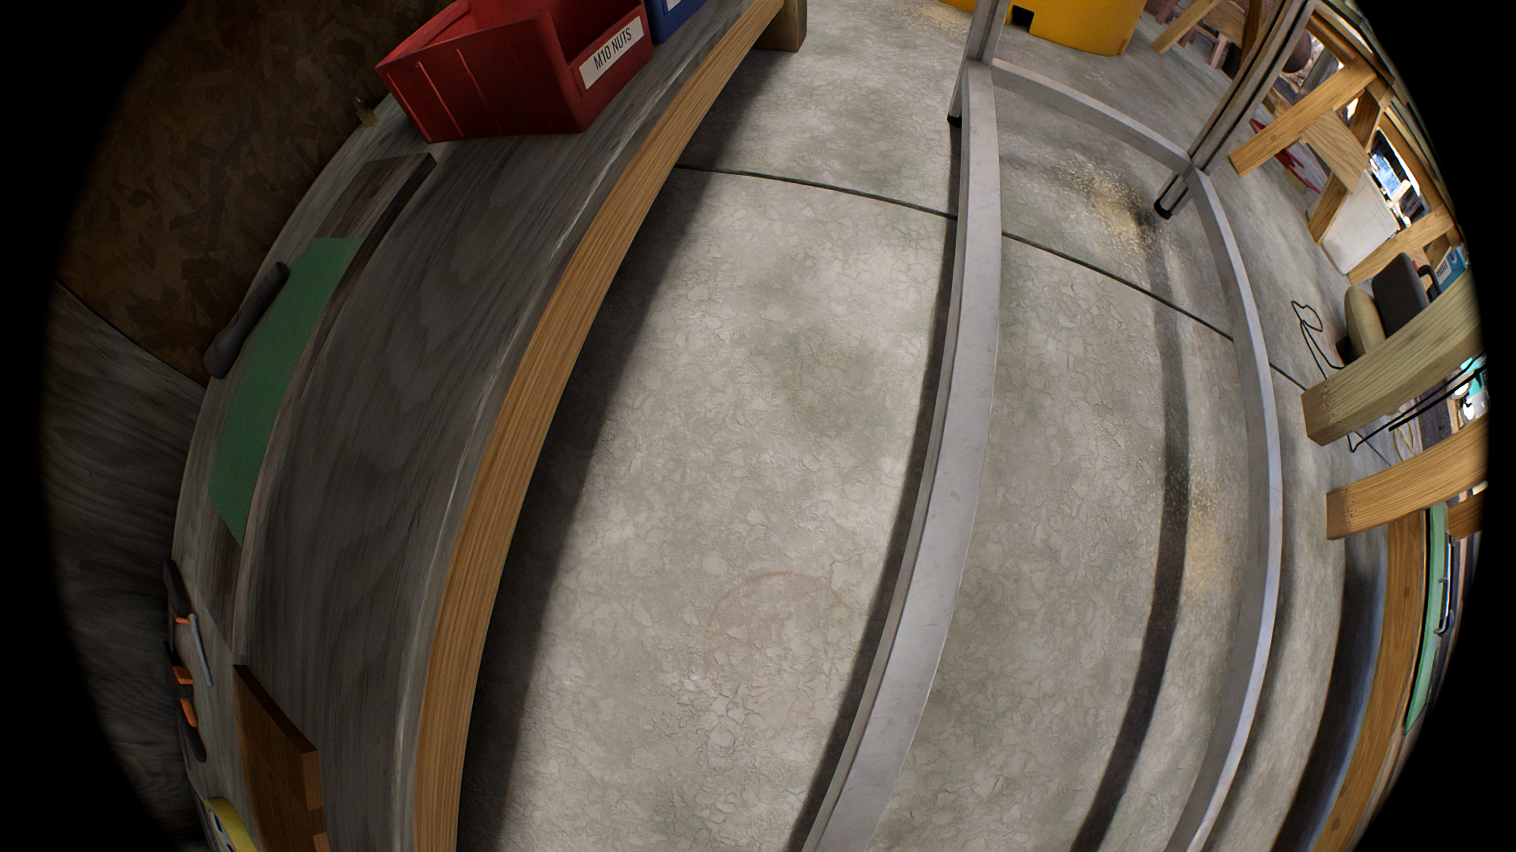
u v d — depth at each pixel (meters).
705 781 0.361
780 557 0.429
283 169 0.361
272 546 0.227
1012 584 0.407
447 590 0.258
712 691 0.391
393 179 0.318
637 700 0.389
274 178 0.351
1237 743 0.197
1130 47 0.836
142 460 0.196
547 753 0.369
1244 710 0.209
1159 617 0.375
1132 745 0.328
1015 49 0.732
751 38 0.523
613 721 0.382
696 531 0.440
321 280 0.284
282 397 0.248
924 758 0.358
